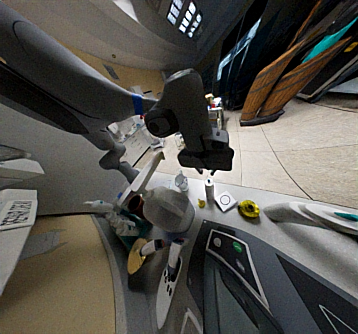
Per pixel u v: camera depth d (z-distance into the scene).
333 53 1.653
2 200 0.160
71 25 1.713
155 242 0.289
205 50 5.638
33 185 0.479
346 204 0.938
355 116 1.548
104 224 0.547
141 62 2.641
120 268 0.344
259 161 1.442
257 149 1.642
